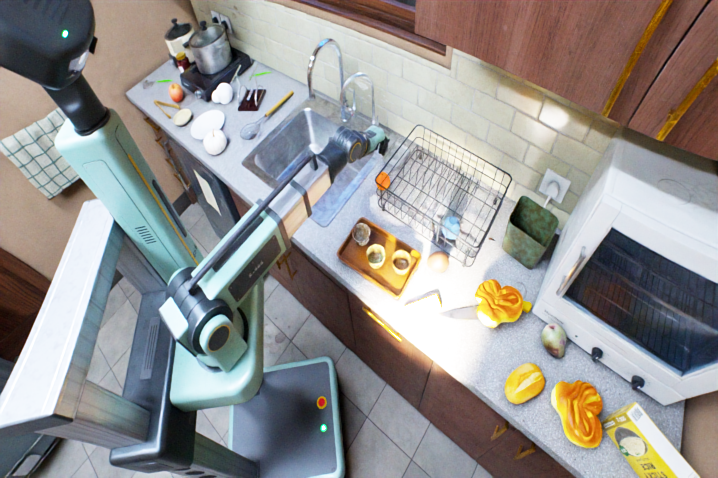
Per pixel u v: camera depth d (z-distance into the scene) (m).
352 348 1.747
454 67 1.091
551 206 1.135
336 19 1.322
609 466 0.802
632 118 0.555
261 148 1.487
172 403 0.792
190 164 1.716
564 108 0.915
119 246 0.725
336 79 1.523
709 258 0.578
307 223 1.263
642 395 0.876
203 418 1.806
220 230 2.163
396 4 1.166
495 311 0.967
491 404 0.927
